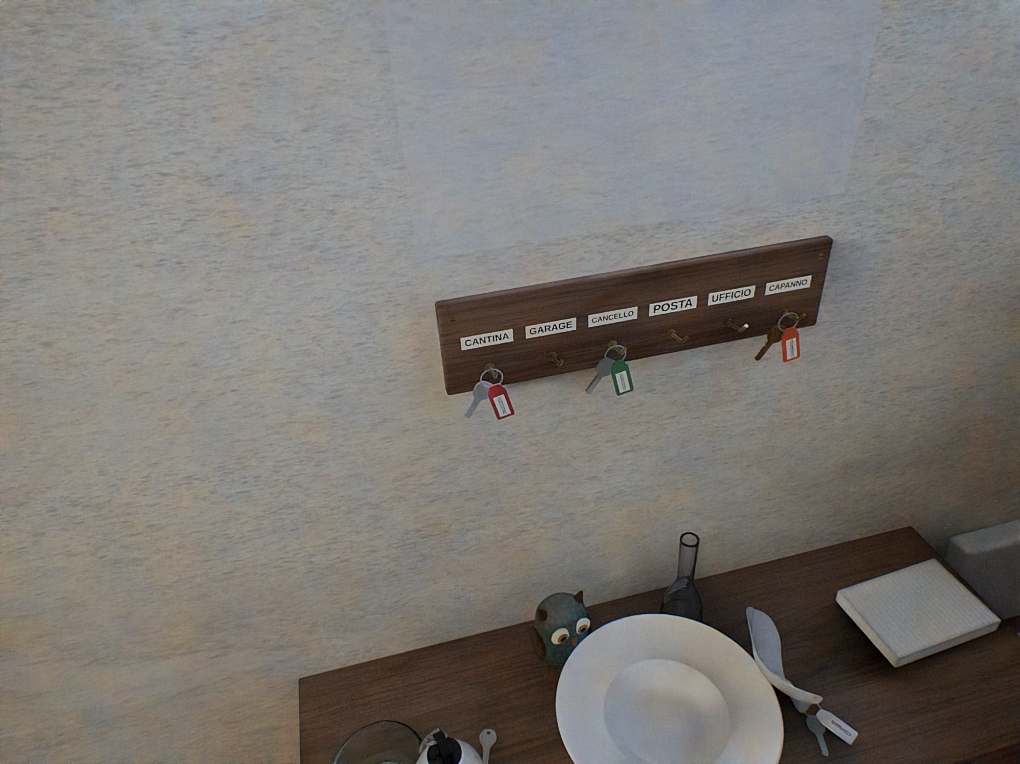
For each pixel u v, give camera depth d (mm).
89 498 837
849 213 882
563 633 991
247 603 983
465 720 1001
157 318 743
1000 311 1036
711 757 905
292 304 770
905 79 804
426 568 1031
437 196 746
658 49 721
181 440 825
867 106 811
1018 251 982
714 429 1023
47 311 713
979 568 1291
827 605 1119
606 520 1069
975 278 990
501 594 1100
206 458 846
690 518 1112
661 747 946
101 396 773
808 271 894
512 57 692
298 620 1024
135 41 611
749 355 965
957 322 1026
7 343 720
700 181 810
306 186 709
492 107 712
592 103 734
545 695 1024
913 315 998
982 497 1272
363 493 931
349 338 808
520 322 832
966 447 1185
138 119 643
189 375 785
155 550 899
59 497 826
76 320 724
